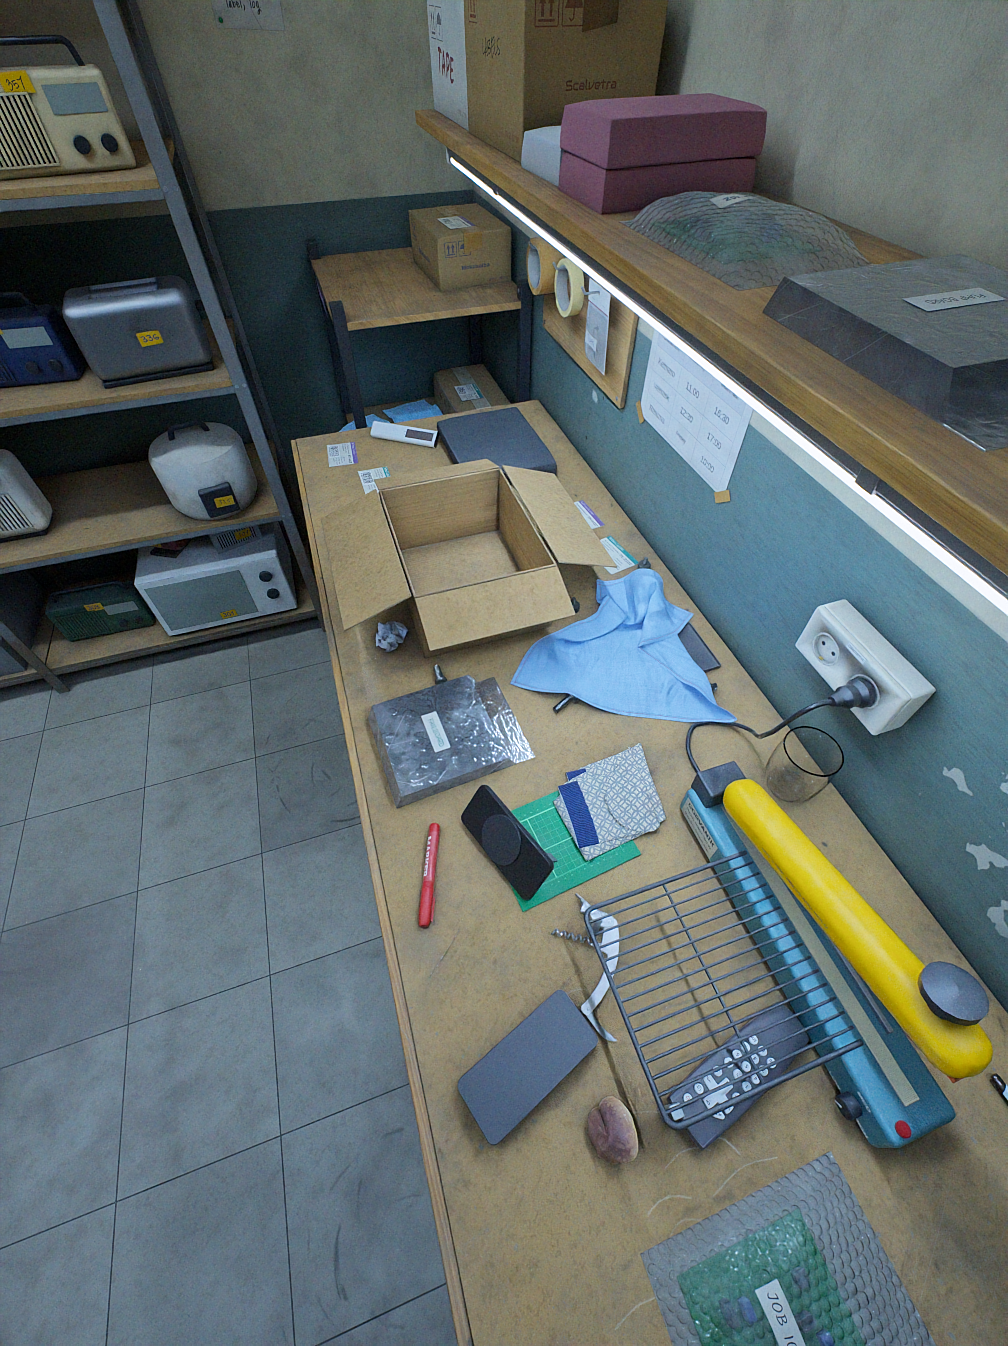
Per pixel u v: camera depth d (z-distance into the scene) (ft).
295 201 5.240
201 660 6.923
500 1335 1.689
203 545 6.352
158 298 4.433
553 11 2.319
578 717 3.070
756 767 2.882
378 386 6.678
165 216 5.034
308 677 6.763
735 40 2.309
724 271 1.731
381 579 3.068
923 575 2.108
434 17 3.204
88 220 4.897
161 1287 3.653
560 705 3.070
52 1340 3.512
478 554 3.891
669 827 2.681
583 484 4.437
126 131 4.595
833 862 2.579
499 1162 1.932
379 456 4.681
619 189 2.071
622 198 2.097
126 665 6.871
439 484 3.631
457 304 4.763
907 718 2.267
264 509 5.850
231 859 5.392
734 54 2.330
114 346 4.505
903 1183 1.901
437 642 2.870
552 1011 2.151
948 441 1.120
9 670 6.243
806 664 2.808
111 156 3.877
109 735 6.251
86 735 6.250
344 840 5.511
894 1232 1.828
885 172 1.884
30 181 3.751
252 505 5.893
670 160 2.055
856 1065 1.945
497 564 3.827
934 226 1.785
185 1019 4.577
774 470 2.691
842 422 1.199
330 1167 4.018
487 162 2.680
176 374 4.836
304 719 6.389
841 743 2.715
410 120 5.089
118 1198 3.915
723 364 1.532
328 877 5.289
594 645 3.386
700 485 3.270
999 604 1.021
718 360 1.547
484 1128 1.935
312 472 4.532
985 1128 1.992
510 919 2.422
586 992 2.251
